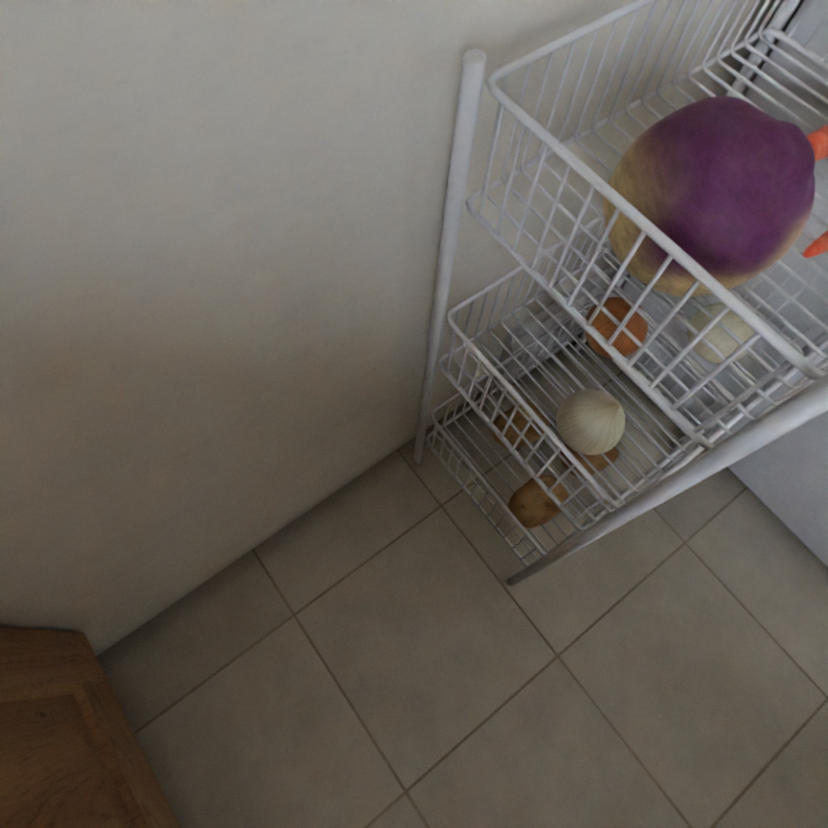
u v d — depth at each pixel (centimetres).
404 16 32.3
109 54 24.5
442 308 55.1
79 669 66.7
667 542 96.2
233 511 75.1
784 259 68.8
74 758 55.6
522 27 38.9
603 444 59.2
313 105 33.1
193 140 30.1
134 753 66.4
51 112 24.8
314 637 88.4
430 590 91.8
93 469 47.7
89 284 33.0
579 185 63.9
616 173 36.4
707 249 32.8
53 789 50.1
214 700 84.4
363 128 36.9
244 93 29.8
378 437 89.3
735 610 92.1
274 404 58.9
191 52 26.5
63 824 48.6
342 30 30.5
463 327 75.5
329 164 37.5
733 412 65.5
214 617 89.1
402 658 87.6
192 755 81.5
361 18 30.7
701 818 80.6
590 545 95.6
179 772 80.7
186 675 85.6
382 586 91.8
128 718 83.1
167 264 35.5
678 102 63.2
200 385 48.0
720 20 54.9
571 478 100.2
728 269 33.6
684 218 32.5
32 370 35.4
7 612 57.8
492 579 92.8
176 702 84.2
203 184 32.6
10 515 45.5
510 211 58.4
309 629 88.8
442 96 39.2
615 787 81.7
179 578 82.3
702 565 94.9
